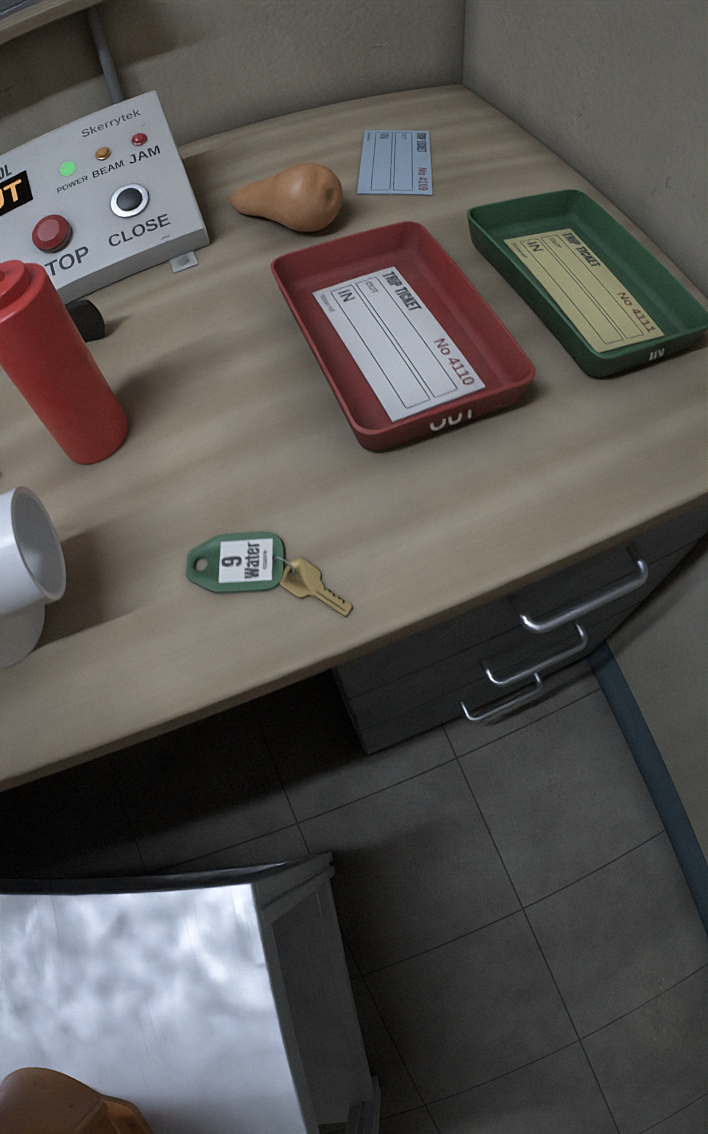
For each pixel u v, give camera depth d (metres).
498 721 1.090
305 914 0.848
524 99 0.574
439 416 0.404
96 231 0.492
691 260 0.480
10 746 0.363
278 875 0.528
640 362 0.438
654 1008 0.850
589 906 0.946
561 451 0.421
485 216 0.493
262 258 0.517
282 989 0.427
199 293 0.505
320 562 0.399
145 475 0.434
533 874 0.980
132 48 0.481
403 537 0.402
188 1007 0.387
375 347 0.458
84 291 0.513
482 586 0.387
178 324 0.491
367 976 0.928
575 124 0.522
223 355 0.472
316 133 0.611
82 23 0.424
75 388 0.372
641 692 0.941
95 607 0.397
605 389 0.440
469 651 0.618
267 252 0.520
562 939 0.928
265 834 1.037
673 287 0.448
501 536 0.399
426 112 0.624
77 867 1.020
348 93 0.642
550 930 0.937
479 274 0.494
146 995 0.391
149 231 0.501
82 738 0.364
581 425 0.428
